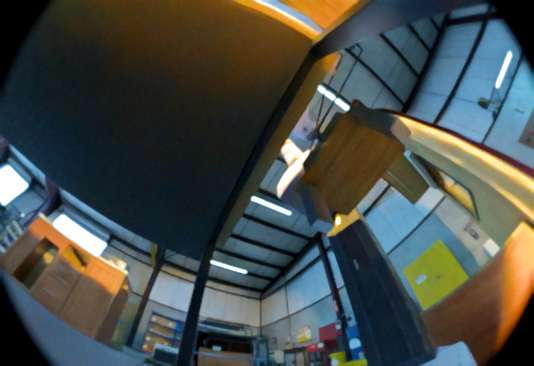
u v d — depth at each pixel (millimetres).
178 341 4779
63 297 652
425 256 2432
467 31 2110
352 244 553
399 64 4166
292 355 4465
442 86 3363
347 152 275
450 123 3040
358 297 412
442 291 1765
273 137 494
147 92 284
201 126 334
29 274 636
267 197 6238
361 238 537
